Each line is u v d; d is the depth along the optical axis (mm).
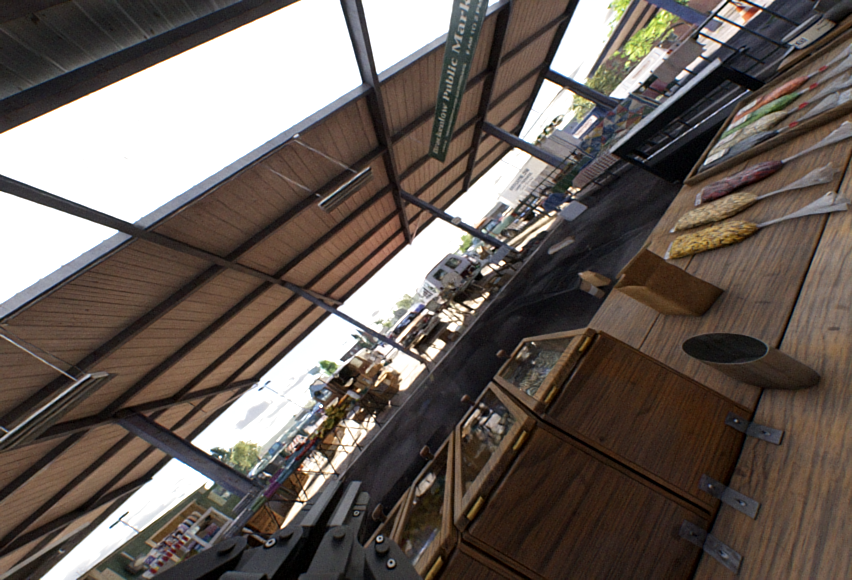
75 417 3456
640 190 2552
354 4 2440
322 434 3372
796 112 527
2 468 3154
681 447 217
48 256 2139
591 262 2141
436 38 3647
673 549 195
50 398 2879
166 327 3566
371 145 4165
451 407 2107
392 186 5368
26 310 2277
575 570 184
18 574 1011
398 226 7337
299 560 67
